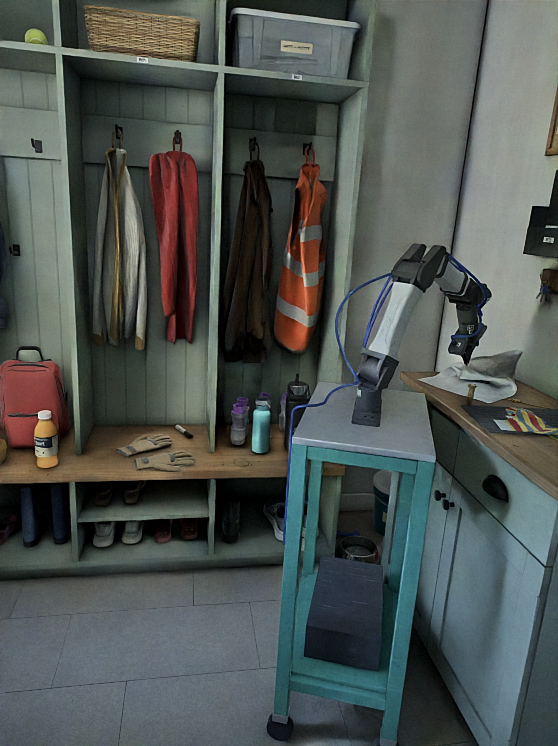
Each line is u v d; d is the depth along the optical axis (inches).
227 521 85.01
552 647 48.29
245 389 94.29
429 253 55.15
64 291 84.96
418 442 49.59
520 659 49.10
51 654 67.85
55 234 82.46
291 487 50.31
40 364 79.14
